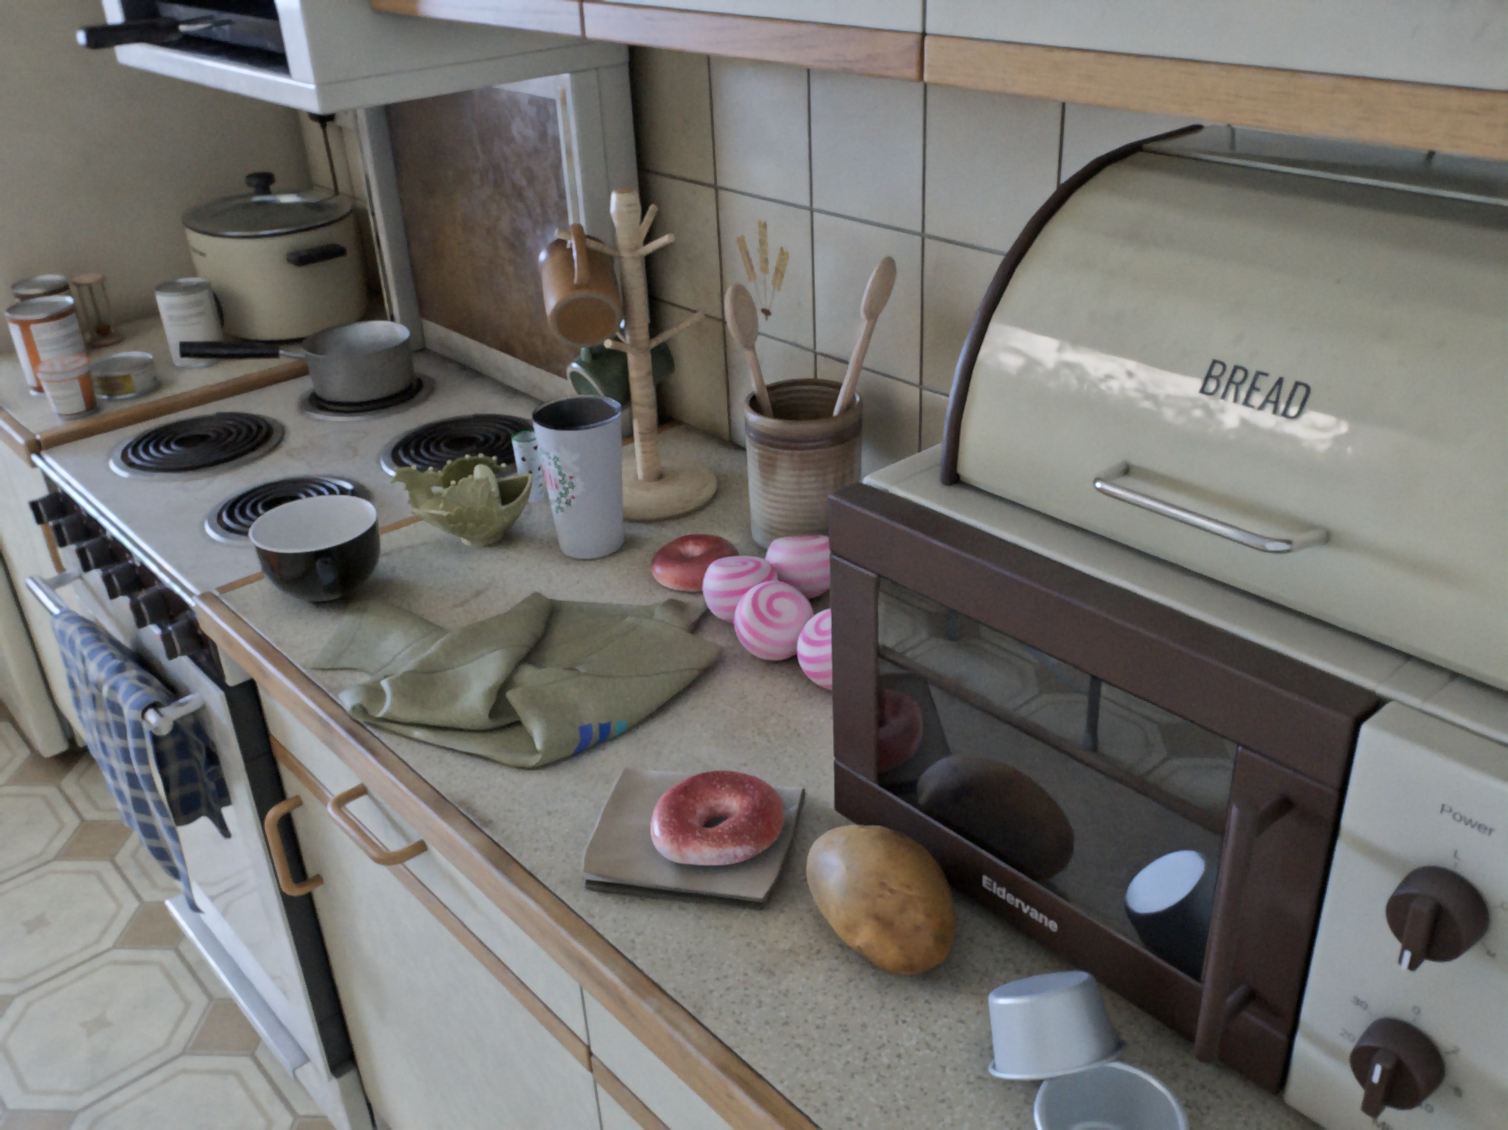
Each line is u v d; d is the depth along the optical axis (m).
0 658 2.564
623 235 1.368
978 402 0.839
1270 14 0.642
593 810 1.033
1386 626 0.675
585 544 1.376
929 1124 0.774
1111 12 0.703
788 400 1.397
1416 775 0.622
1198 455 0.735
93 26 1.367
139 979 2.148
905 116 1.243
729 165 1.451
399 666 1.210
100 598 1.709
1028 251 0.836
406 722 1.124
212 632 1.340
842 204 1.344
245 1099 1.934
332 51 1.269
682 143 1.498
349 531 1.379
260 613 1.317
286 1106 1.920
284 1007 1.743
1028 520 0.824
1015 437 0.821
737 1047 0.828
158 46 1.541
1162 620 0.721
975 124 1.187
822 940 0.904
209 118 2.122
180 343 1.757
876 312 1.248
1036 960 0.880
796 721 1.124
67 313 1.840
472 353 1.912
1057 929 0.853
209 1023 2.062
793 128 1.358
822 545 1.265
